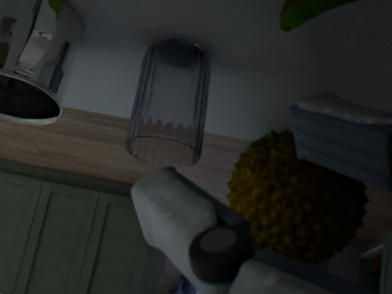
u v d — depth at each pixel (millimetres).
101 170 3171
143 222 124
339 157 121
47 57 449
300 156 137
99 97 619
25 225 3191
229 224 97
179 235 103
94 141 2785
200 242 93
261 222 502
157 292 3369
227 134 617
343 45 406
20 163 3424
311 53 430
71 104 656
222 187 2917
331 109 122
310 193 473
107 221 3139
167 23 455
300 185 480
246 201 516
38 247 3133
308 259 495
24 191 3289
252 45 447
